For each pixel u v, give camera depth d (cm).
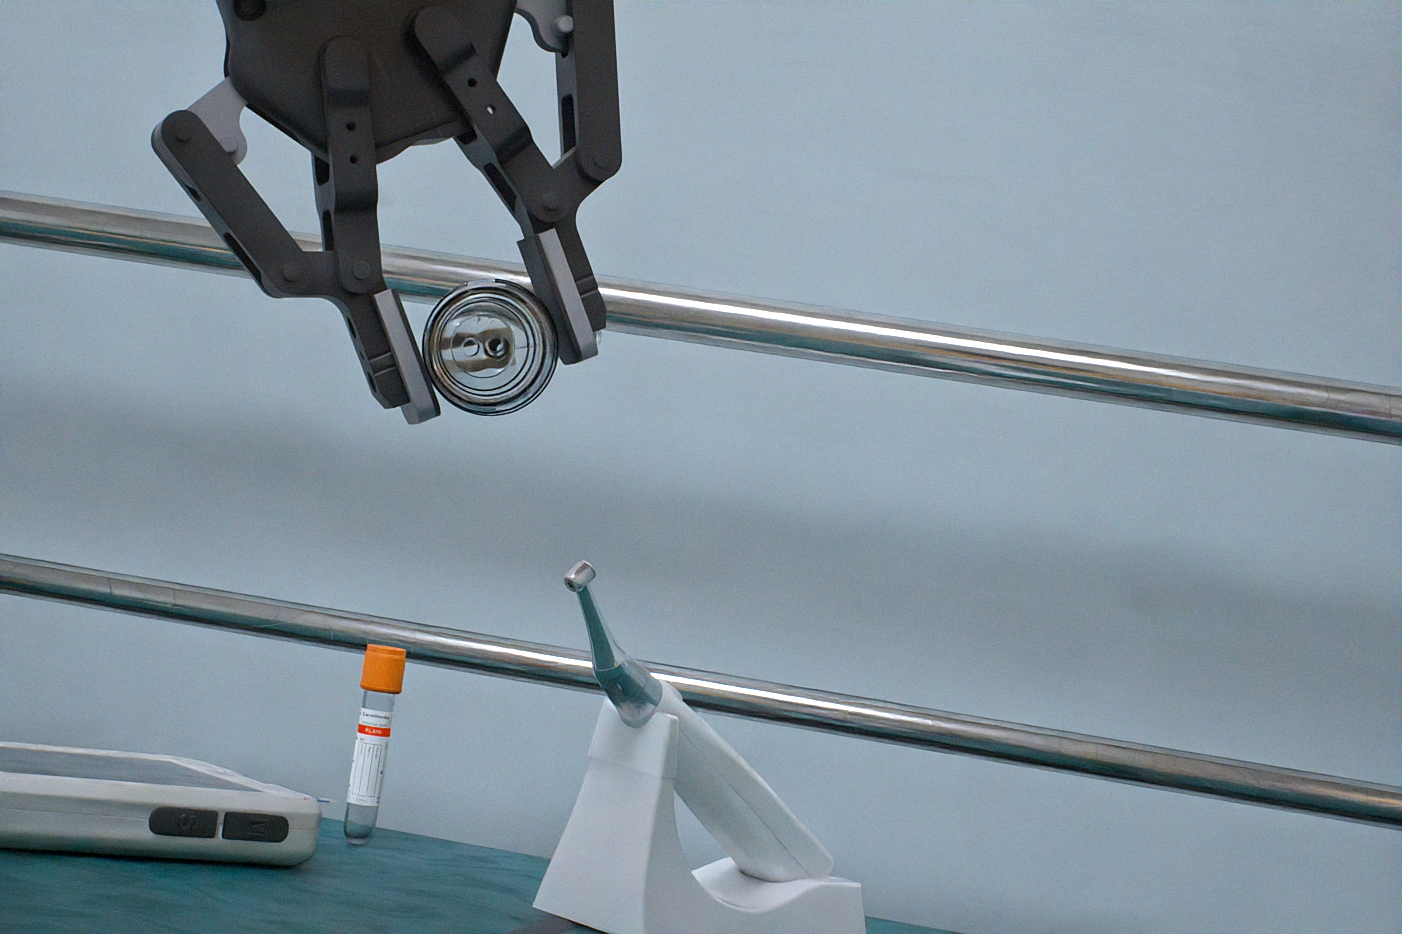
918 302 160.2
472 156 99.1
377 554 165.4
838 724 149.8
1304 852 155.3
